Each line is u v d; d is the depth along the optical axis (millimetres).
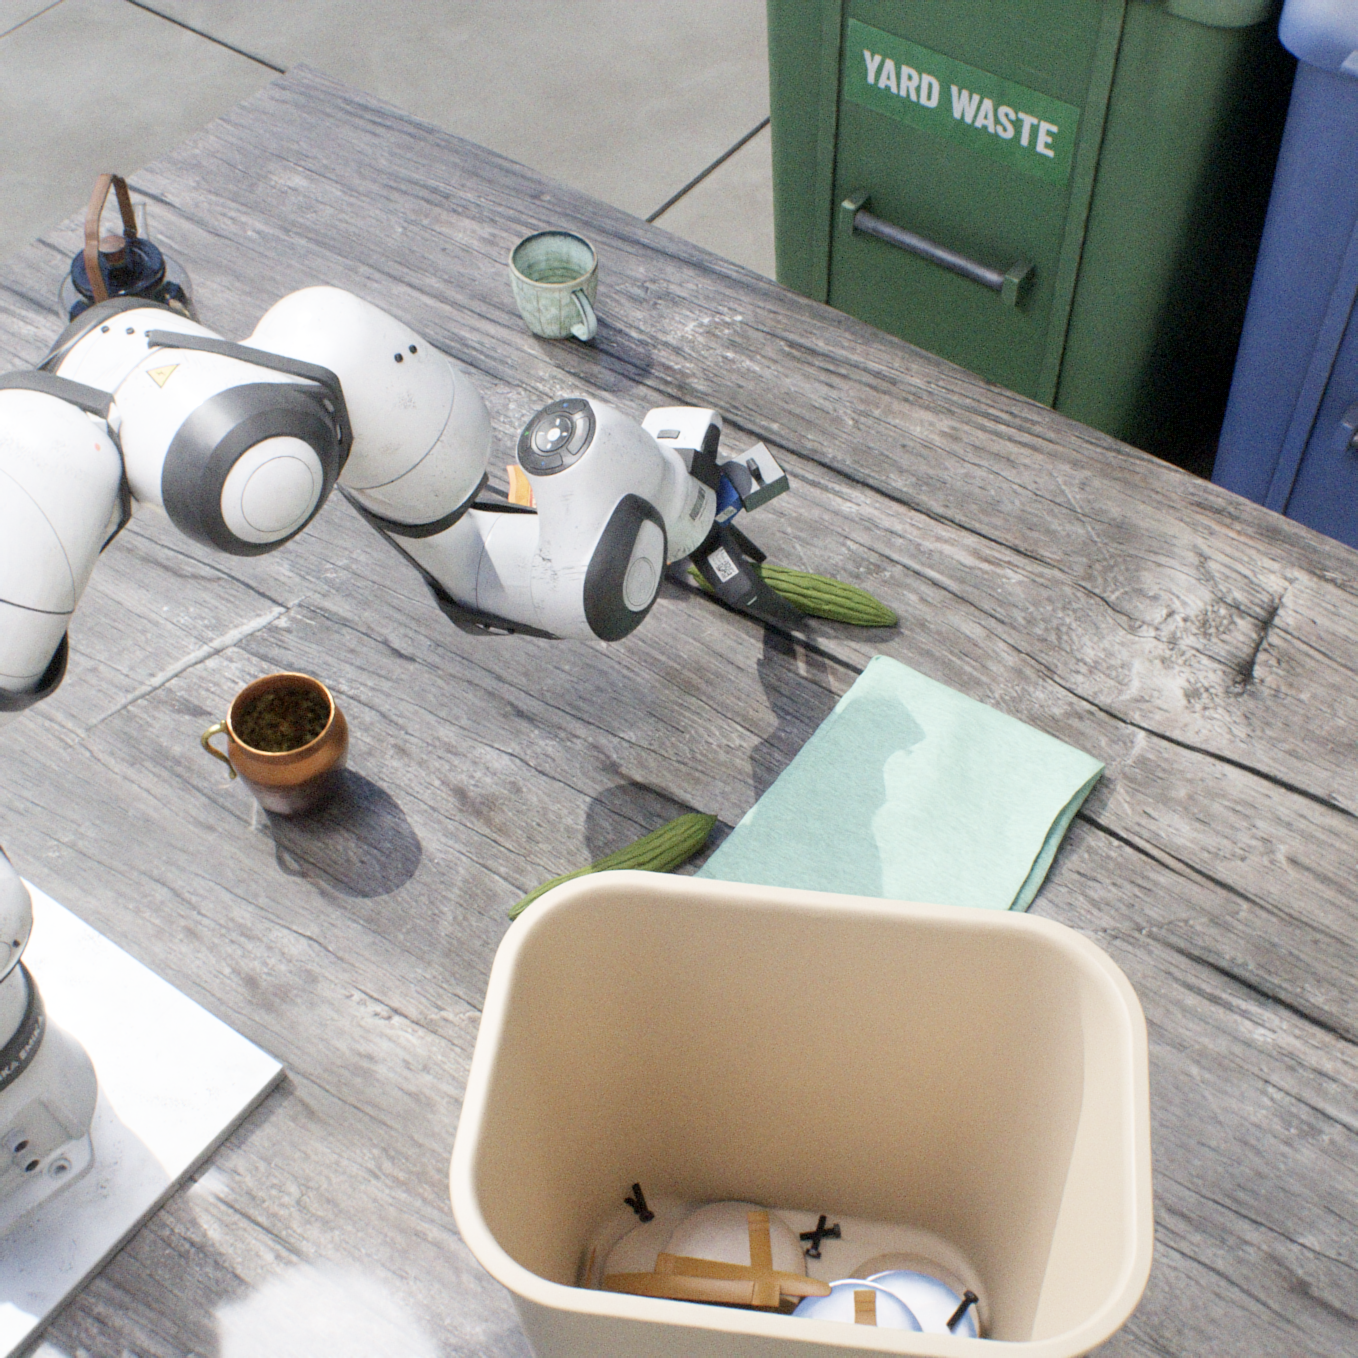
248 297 2058
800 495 1878
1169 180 2143
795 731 1696
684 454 1563
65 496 1117
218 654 1748
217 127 2248
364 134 2241
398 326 1258
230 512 1131
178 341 1169
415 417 1256
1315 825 1637
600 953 1184
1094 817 1640
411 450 1266
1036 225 2293
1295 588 1806
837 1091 1281
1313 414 2222
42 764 1669
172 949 1554
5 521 1106
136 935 1562
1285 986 1538
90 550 1149
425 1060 1493
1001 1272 1332
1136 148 2131
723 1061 1271
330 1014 1518
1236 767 1674
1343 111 1948
